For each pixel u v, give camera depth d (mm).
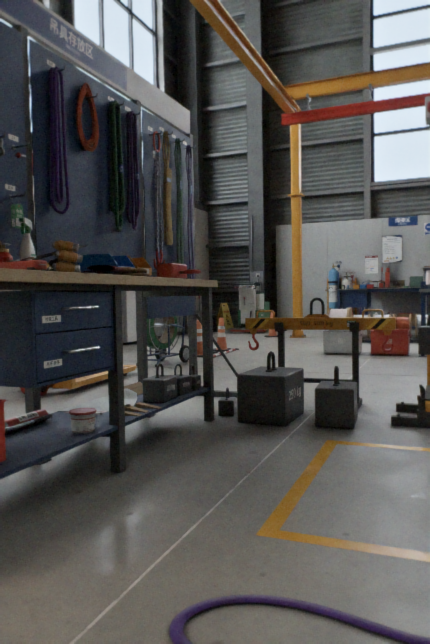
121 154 3110
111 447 2357
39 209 2535
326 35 12344
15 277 1716
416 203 11782
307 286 12569
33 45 2498
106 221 3046
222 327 7593
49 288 1935
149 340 6010
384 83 8547
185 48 13228
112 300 2308
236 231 13371
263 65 7758
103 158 3019
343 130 12285
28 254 2292
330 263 12343
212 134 13479
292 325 3688
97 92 2966
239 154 13267
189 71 13218
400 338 6527
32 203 2500
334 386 3123
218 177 13483
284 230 12707
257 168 12289
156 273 3254
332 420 3066
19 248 2414
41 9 2586
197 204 13031
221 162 13436
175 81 13508
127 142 3227
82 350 2043
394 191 11938
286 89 9184
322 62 12383
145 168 3452
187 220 4029
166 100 3775
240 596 1348
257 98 12207
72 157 2763
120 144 3103
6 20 2393
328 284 12324
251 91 12251
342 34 12185
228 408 3426
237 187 13302
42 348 1899
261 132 12211
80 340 2100
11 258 2159
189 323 4166
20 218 2265
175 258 3845
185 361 6329
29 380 1869
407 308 11767
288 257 12703
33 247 2336
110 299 2293
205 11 5919
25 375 1875
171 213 3788
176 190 3860
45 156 2574
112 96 3103
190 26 13149
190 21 13143
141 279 2445
